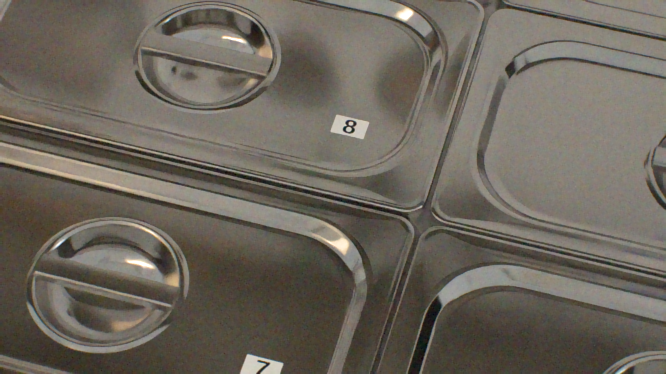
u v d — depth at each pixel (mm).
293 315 980
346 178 1029
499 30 1099
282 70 1088
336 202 1018
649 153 1049
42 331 974
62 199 1028
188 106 1069
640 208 1026
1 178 1037
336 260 1003
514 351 967
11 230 1015
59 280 992
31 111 1058
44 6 1120
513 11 1108
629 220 1021
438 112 1059
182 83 1109
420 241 1001
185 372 958
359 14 1117
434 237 1004
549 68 1090
